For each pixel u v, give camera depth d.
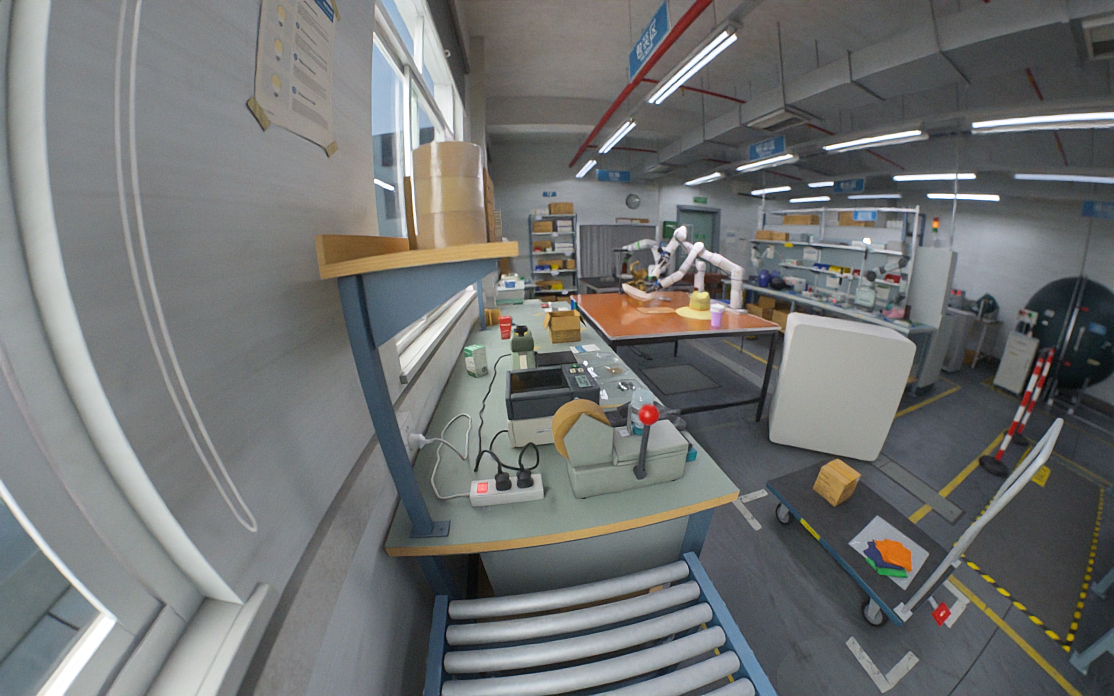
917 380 2.355
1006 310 2.761
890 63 0.932
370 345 0.395
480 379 1.226
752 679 0.336
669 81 1.843
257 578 0.211
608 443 0.604
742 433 2.152
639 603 0.491
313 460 0.366
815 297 3.372
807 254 3.740
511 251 0.375
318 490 0.364
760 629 0.889
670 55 2.253
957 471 1.358
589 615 0.474
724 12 1.536
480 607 0.484
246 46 0.174
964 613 0.623
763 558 1.188
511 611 0.489
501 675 0.805
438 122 1.431
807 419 1.823
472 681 0.358
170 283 0.157
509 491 0.613
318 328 0.413
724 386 2.902
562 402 0.776
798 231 3.912
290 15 0.217
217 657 0.127
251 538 0.221
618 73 2.670
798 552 1.177
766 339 4.317
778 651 0.792
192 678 0.100
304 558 0.289
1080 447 1.029
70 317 0.072
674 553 0.784
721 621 0.442
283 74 0.248
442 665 0.380
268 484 0.268
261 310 0.285
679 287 4.434
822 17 1.294
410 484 0.480
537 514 0.591
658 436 0.658
